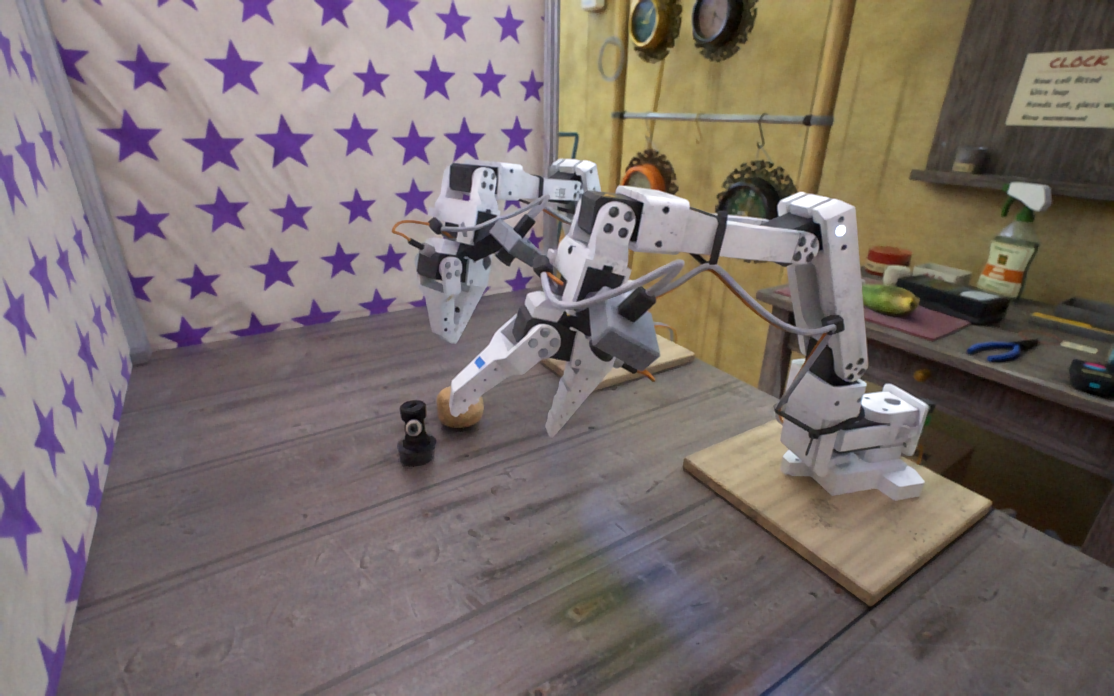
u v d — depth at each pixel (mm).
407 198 849
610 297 276
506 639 346
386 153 810
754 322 2024
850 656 340
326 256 814
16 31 528
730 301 2101
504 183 500
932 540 416
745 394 656
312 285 817
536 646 342
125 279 676
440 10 782
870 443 457
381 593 377
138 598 370
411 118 812
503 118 889
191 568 394
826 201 362
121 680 317
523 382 674
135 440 542
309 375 680
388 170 820
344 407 609
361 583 385
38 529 334
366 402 621
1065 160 1200
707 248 338
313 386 654
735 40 1476
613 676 325
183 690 312
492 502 467
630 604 373
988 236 1358
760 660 336
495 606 369
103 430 512
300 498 467
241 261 755
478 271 516
